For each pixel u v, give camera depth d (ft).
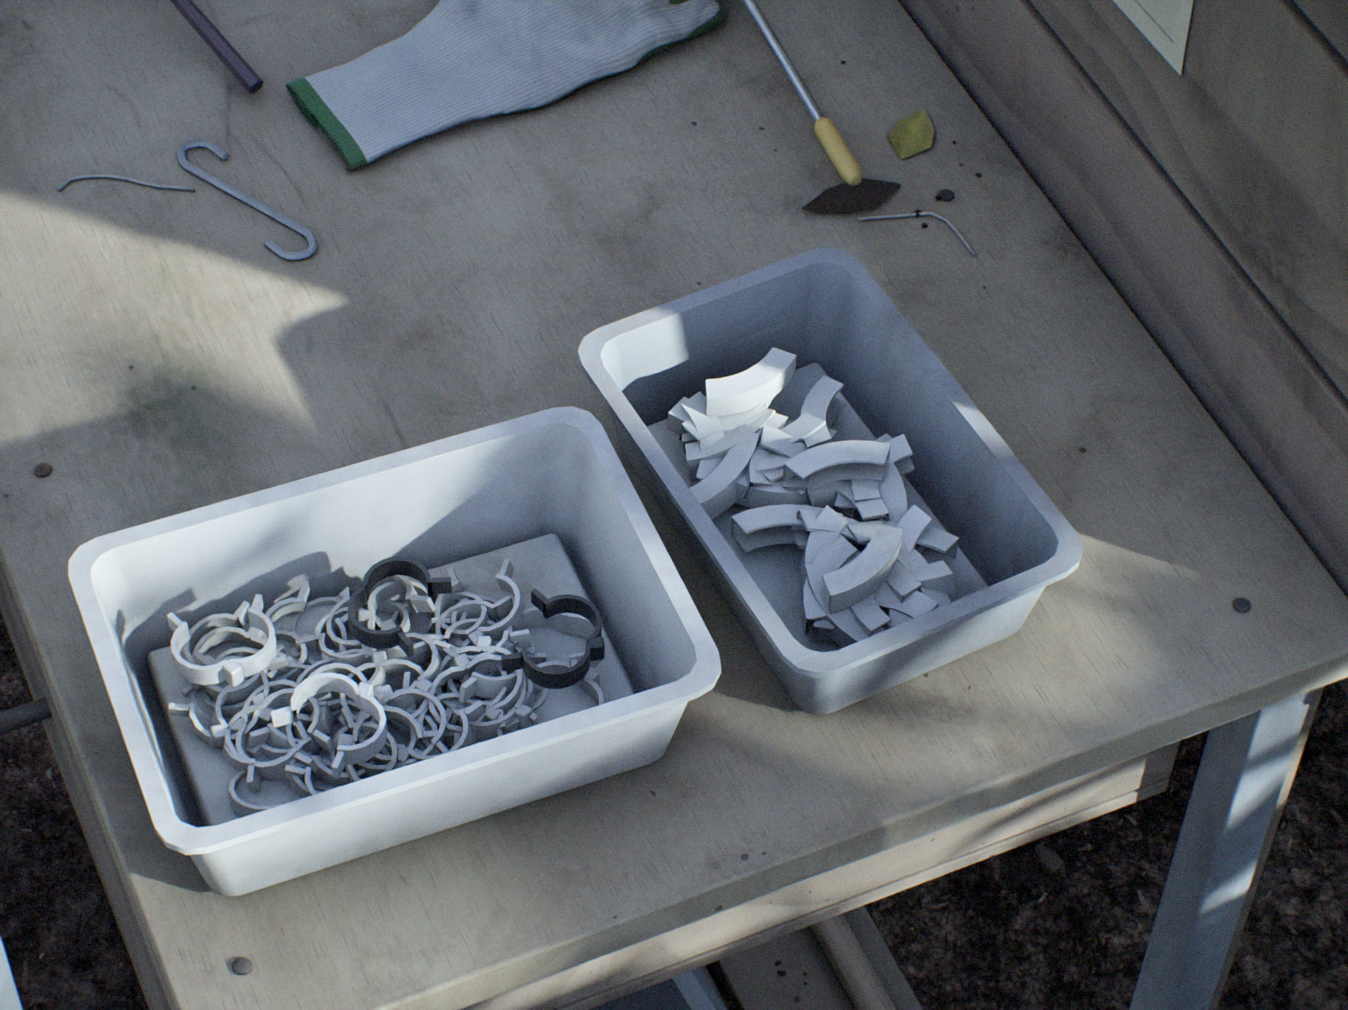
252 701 3.839
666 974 4.282
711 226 4.584
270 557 3.953
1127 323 4.468
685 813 3.859
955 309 4.478
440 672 3.879
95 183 4.613
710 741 3.936
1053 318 4.471
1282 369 4.128
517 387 4.350
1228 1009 6.648
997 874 6.987
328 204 4.595
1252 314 4.161
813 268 4.264
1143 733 3.983
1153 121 4.260
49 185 4.608
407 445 4.270
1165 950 4.838
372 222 4.571
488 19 4.802
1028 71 4.599
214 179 4.609
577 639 3.966
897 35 4.894
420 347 4.399
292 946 3.712
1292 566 4.161
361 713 3.817
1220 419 4.352
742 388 4.158
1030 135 4.664
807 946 6.236
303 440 4.271
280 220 4.558
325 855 3.737
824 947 6.175
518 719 3.847
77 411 4.297
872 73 4.829
